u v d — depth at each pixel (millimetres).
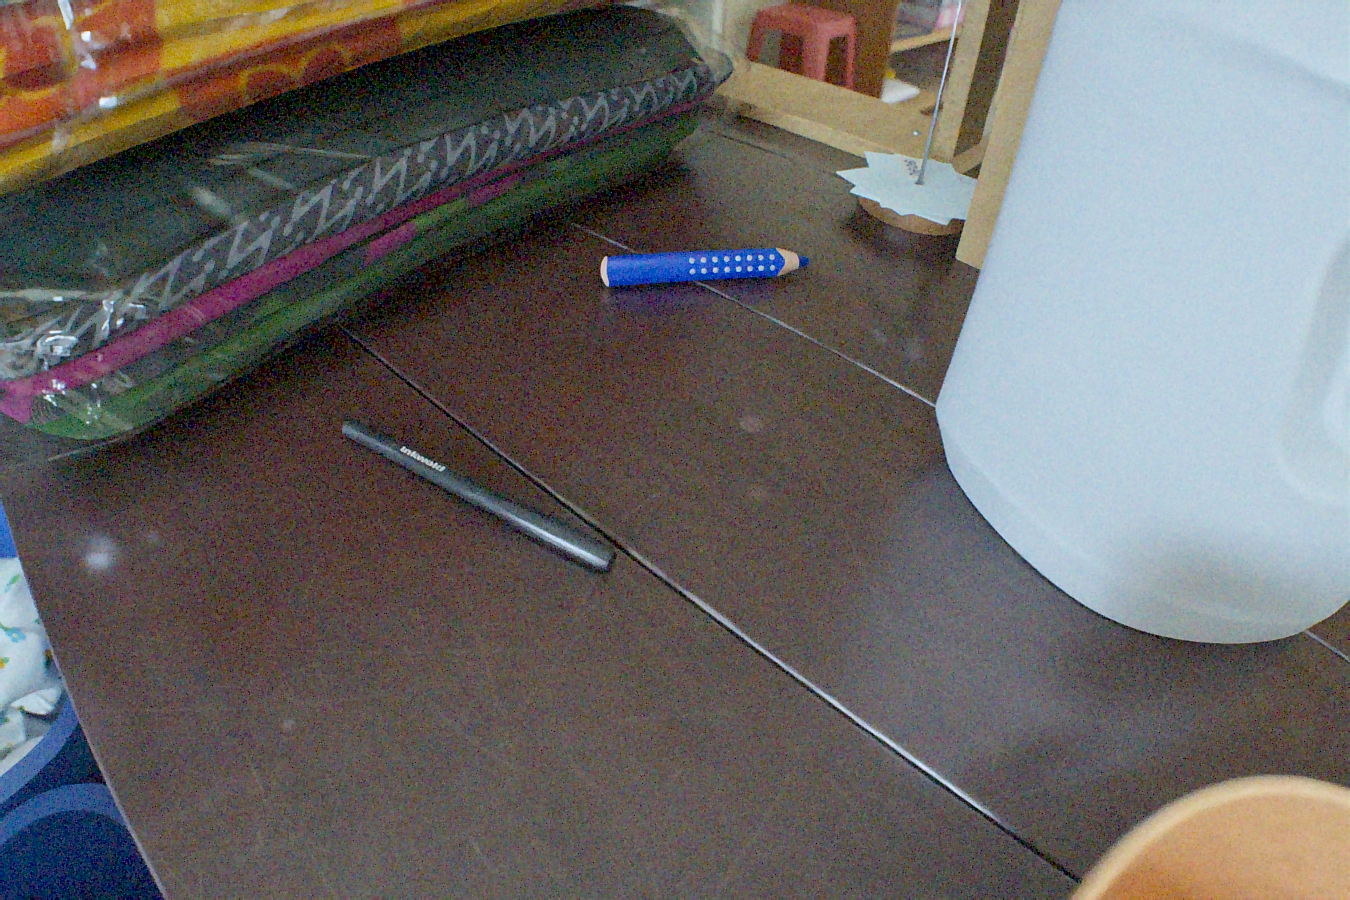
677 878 193
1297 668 235
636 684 236
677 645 247
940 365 360
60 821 321
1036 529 260
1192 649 244
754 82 637
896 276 421
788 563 272
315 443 311
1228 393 180
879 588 265
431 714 226
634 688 235
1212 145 152
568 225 451
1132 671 238
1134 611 244
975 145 555
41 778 336
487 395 334
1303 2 120
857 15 2194
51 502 281
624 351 359
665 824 204
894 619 255
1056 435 237
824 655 245
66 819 322
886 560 274
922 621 255
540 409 328
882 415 332
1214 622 231
